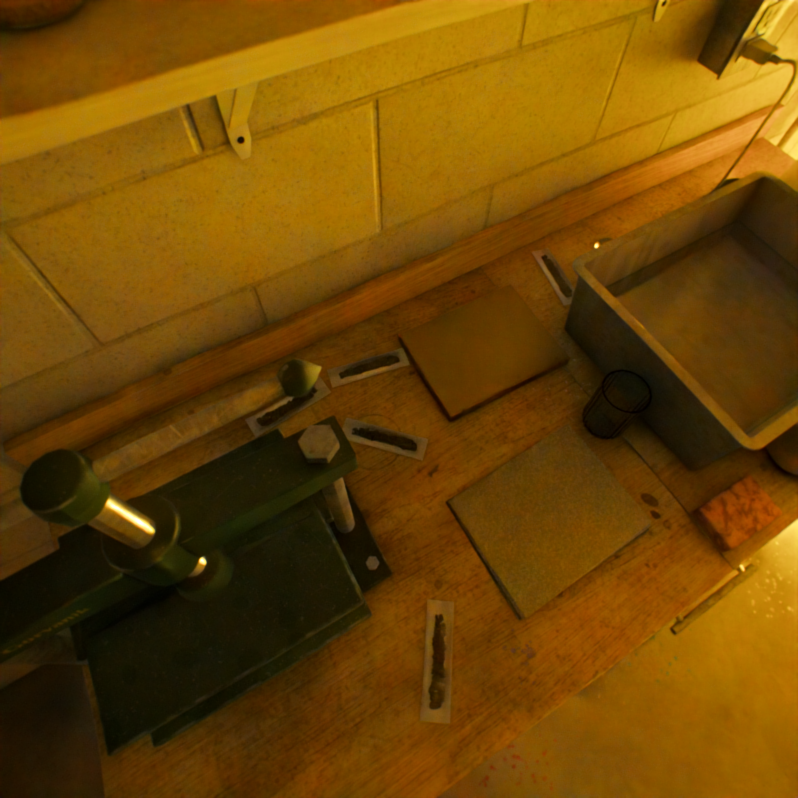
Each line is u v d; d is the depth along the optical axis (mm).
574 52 688
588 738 1294
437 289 909
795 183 913
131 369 714
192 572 501
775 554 1522
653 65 790
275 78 511
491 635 638
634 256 808
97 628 512
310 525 568
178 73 260
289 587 537
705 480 739
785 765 1282
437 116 654
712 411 626
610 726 1307
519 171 822
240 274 684
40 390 656
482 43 604
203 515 423
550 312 885
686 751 1282
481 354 818
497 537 685
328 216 686
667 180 1056
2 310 545
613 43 711
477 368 805
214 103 499
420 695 605
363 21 289
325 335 848
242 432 769
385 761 572
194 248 616
